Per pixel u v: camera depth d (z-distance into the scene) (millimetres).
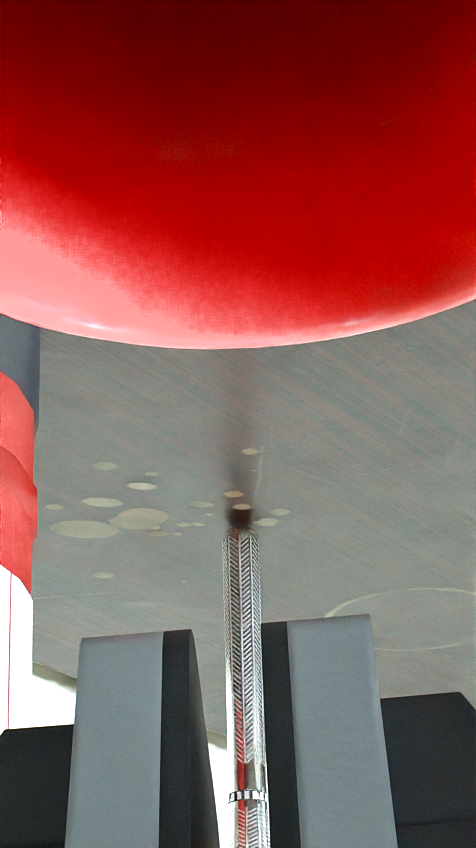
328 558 675
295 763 112
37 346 513
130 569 679
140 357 540
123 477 611
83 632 735
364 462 605
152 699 117
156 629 734
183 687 118
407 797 114
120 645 122
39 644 745
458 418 579
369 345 537
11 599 470
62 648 750
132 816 109
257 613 631
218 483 616
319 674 118
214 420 576
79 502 627
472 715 120
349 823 107
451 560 679
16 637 469
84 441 587
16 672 466
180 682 119
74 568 677
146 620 725
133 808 110
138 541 657
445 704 121
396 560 678
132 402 564
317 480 616
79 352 536
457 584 700
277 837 107
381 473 613
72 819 109
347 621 122
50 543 657
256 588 635
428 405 571
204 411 571
